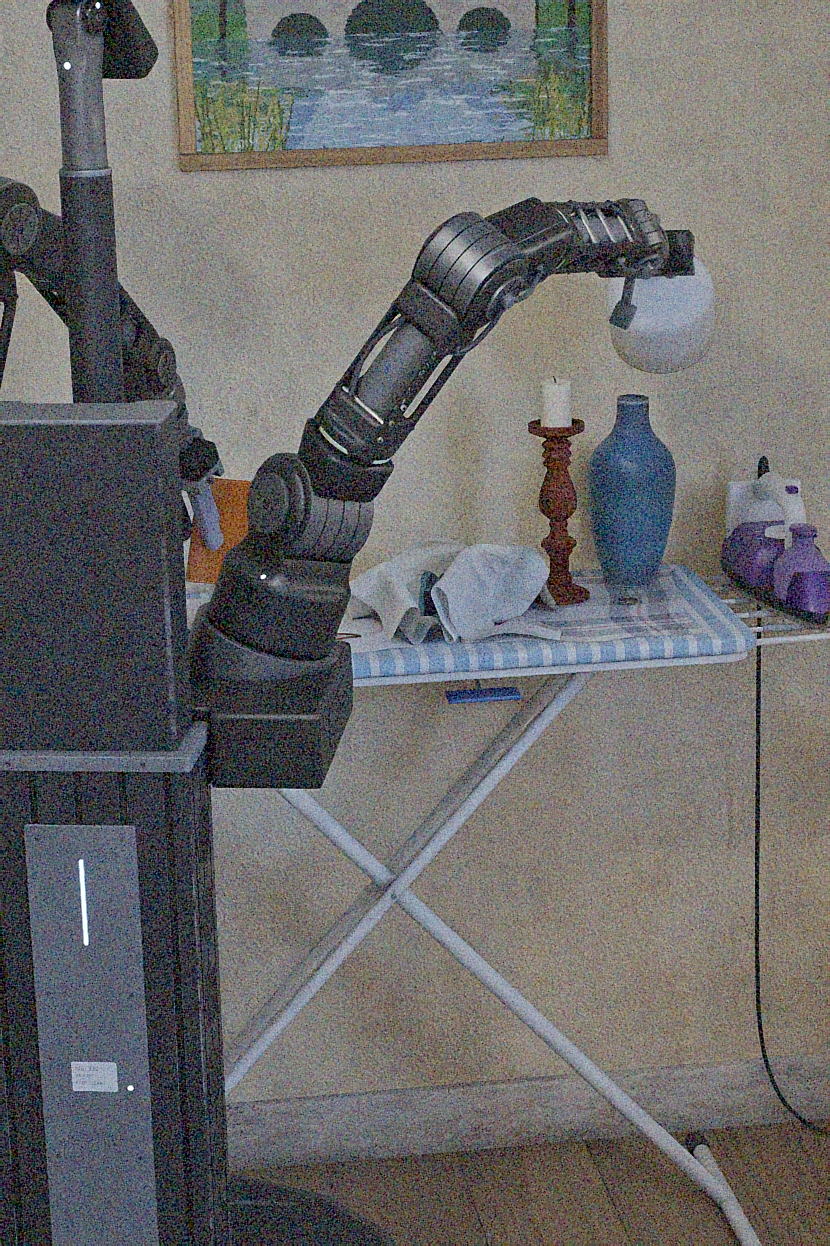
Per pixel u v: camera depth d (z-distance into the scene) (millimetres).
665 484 3408
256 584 2752
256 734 2663
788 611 3362
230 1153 3810
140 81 3401
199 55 3394
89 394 2661
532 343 3566
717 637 3251
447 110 3458
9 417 2530
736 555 3504
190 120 3405
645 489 3395
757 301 3594
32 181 3415
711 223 3556
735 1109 3906
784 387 3632
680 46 3486
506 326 3555
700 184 3540
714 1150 3844
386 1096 3824
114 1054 2676
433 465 3592
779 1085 3905
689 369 3607
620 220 2886
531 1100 3855
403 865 3491
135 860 2615
